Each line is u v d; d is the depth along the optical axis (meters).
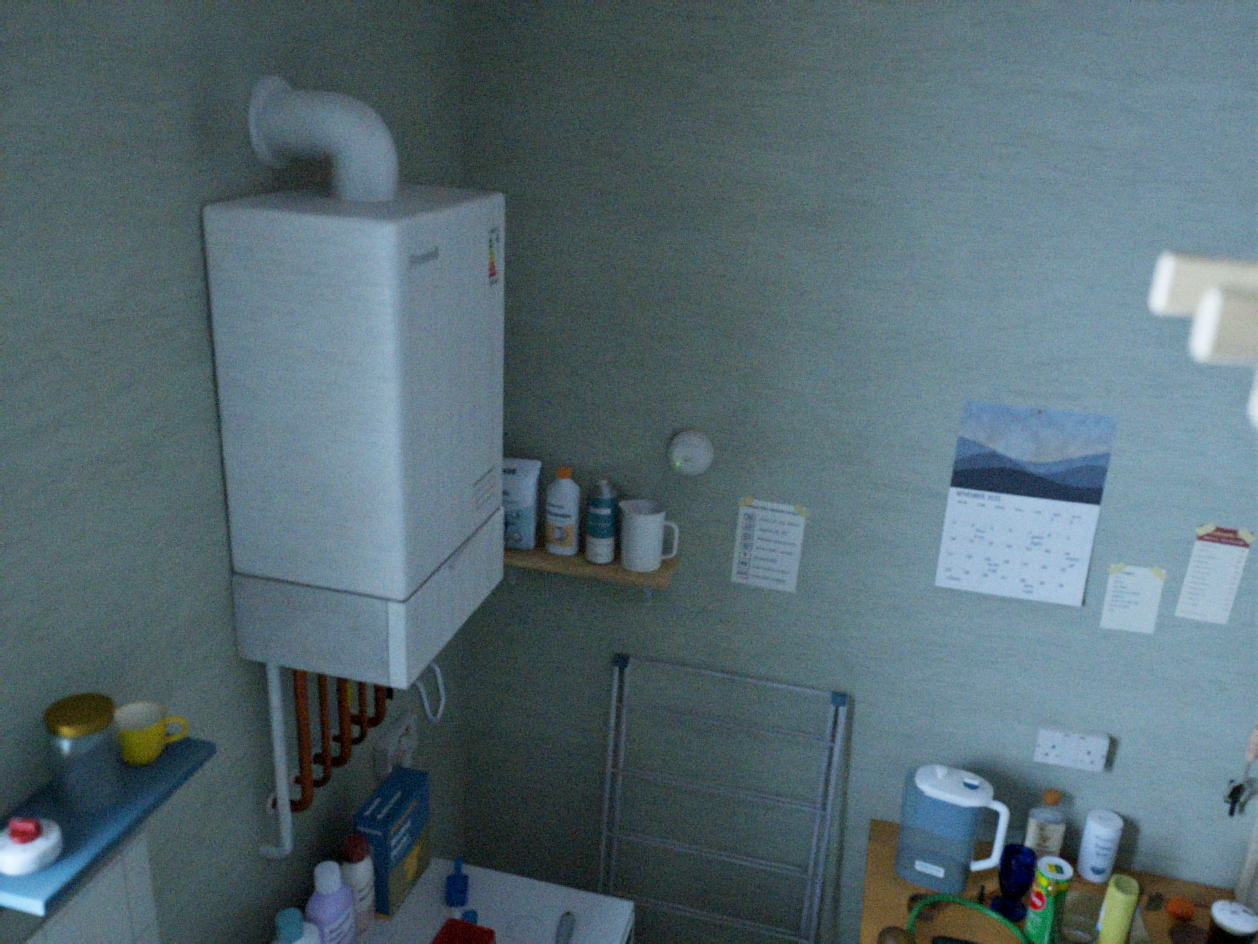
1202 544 2.255
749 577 2.540
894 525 2.411
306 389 1.587
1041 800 2.537
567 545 2.527
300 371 1.580
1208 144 2.018
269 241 1.524
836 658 2.552
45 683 1.373
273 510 1.672
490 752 2.899
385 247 1.483
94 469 1.407
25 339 1.267
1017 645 2.429
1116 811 2.498
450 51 2.267
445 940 2.064
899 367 2.295
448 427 1.739
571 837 2.923
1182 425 2.190
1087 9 1.997
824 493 2.428
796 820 2.725
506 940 2.110
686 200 2.294
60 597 1.378
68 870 1.249
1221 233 2.060
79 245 1.330
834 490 2.419
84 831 1.312
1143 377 2.179
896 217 2.199
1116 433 2.227
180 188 1.497
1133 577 2.313
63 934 1.456
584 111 2.288
